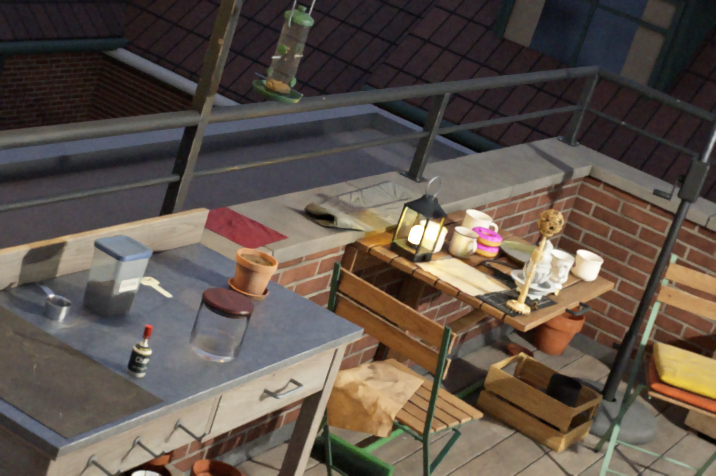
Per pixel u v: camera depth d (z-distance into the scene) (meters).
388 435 4.319
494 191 5.649
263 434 4.850
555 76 6.232
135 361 3.063
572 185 6.512
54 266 3.385
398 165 8.606
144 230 3.643
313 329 3.597
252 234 4.379
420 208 4.701
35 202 3.584
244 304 3.264
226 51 4.001
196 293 3.577
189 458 4.468
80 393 2.932
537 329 6.549
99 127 3.665
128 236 3.357
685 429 6.232
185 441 3.193
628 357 5.985
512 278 4.856
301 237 4.492
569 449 5.679
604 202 6.574
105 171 6.949
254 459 4.835
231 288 3.653
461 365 6.116
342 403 4.402
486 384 5.730
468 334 6.169
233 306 3.235
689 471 5.842
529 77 5.991
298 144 8.363
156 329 3.319
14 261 3.250
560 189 6.394
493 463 5.361
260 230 4.432
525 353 6.449
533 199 6.148
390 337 4.236
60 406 2.859
